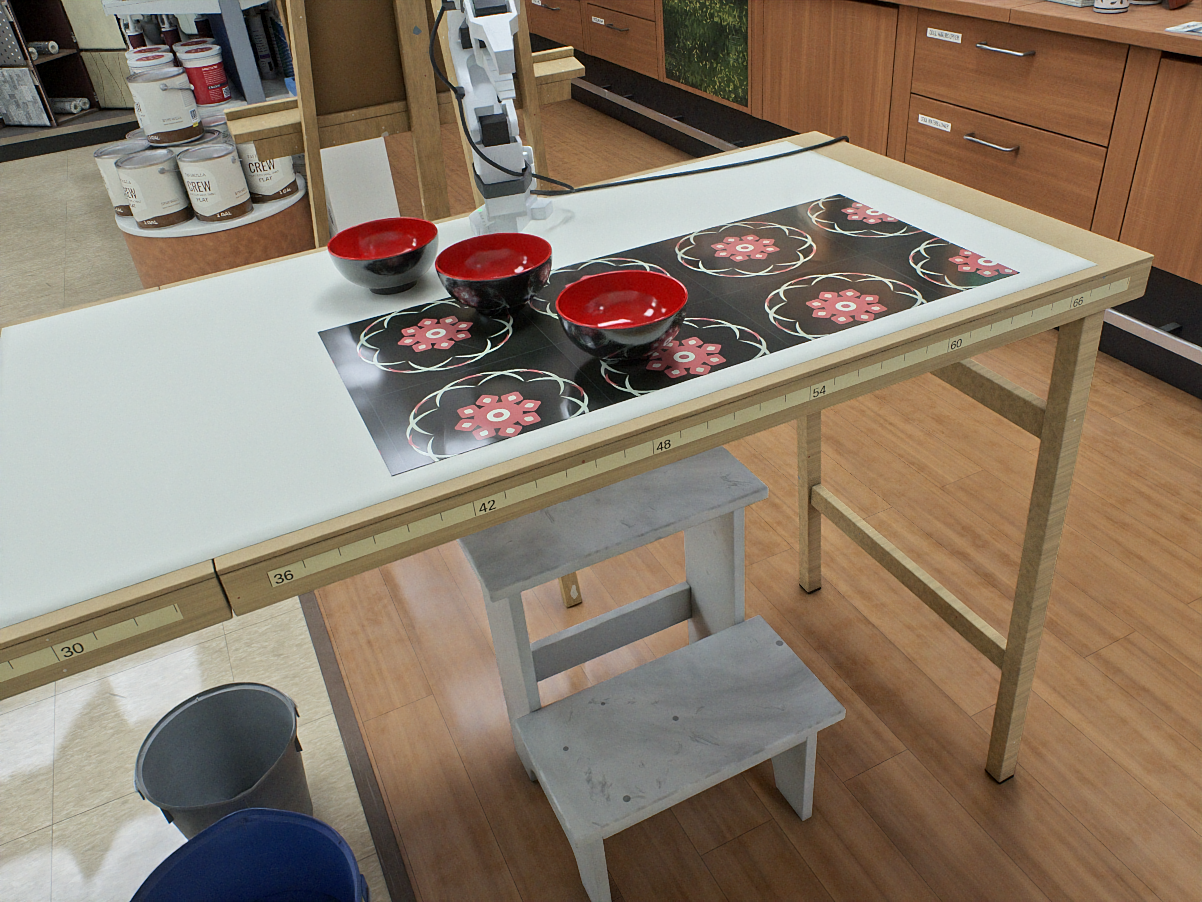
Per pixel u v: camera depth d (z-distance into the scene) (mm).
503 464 715
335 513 679
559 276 995
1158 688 1548
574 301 848
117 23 4843
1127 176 2193
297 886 1232
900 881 1311
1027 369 2407
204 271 2857
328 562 673
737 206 1127
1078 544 1851
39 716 1688
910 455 2139
